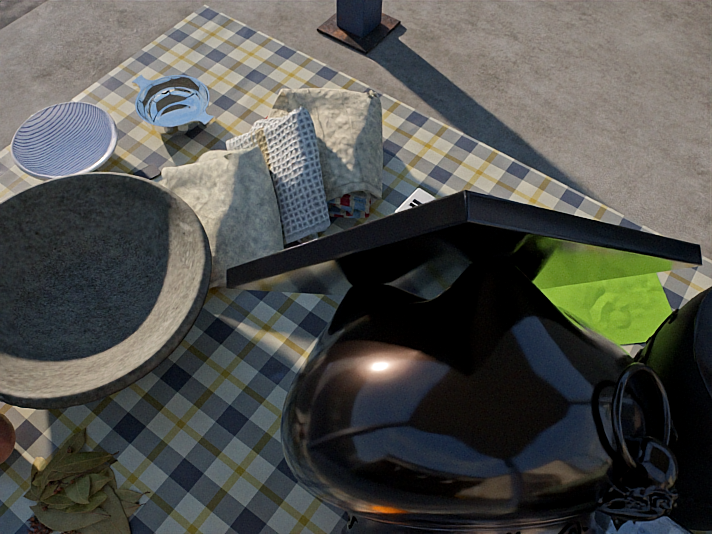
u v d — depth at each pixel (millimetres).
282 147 745
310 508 595
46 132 828
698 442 433
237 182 722
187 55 945
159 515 587
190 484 604
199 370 668
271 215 723
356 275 484
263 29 2168
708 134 1950
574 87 2049
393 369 384
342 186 739
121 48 2097
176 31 975
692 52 2170
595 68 2105
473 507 355
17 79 2003
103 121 829
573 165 1861
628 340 701
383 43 2143
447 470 350
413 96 2003
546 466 348
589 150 1896
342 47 2126
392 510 375
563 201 809
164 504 592
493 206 330
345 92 802
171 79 867
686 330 453
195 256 666
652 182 1834
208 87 907
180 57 942
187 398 651
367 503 381
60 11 2201
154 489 600
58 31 2140
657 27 2241
